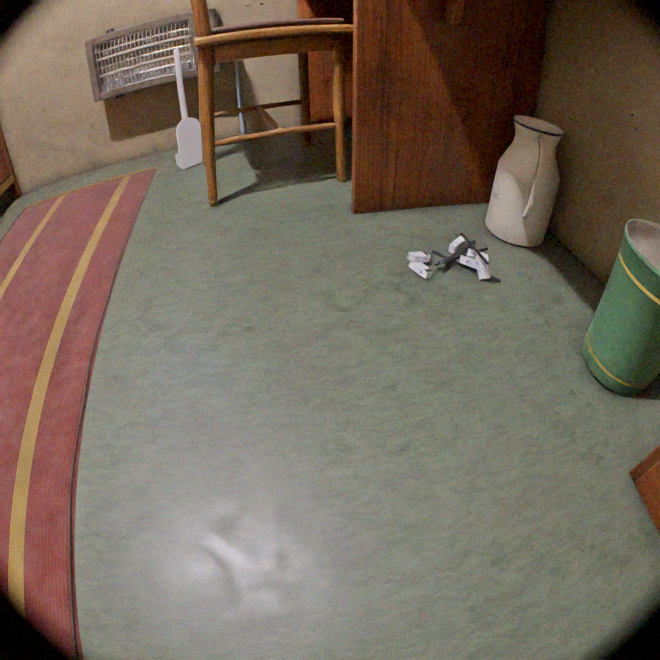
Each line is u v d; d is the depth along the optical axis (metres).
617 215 0.657
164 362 0.594
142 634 0.287
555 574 0.339
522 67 0.728
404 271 0.763
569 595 0.313
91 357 0.591
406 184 0.903
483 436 0.497
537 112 0.816
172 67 1.117
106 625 0.283
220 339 0.632
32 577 0.298
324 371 0.585
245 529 0.406
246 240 0.848
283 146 1.308
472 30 0.651
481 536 0.392
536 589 0.329
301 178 1.089
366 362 0.598
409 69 0.702
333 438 0.503
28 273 0.789
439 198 0.952
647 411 0.496
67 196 1.132
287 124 1.459
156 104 1.241
